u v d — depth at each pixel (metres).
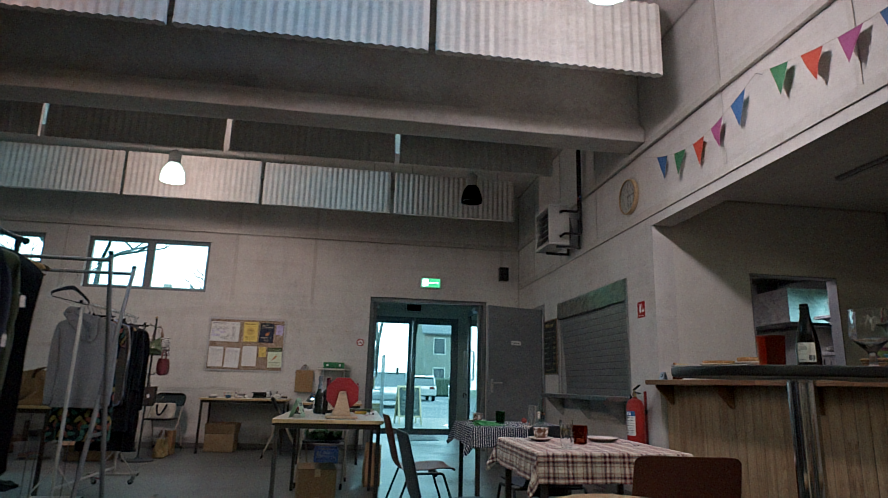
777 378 1.530
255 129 6.522
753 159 4.095
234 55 5.372
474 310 10.006
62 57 5.131
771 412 3.843
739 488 2.031
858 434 3.170
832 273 5.667
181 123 6.428
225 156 8.749
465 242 9.984
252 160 8.478
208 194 8.293
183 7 4.178
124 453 7.886
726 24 4.507
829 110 3.424
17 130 6.136
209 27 4.189
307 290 9.414
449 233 9.976
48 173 8.030
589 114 5.793
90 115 6.292
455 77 5.660
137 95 5.067
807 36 3.653
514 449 2.884
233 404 8.883
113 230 9.167
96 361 4.870
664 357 5.227
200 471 6.559
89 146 8.510
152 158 8.269
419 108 5.440
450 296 9.743
